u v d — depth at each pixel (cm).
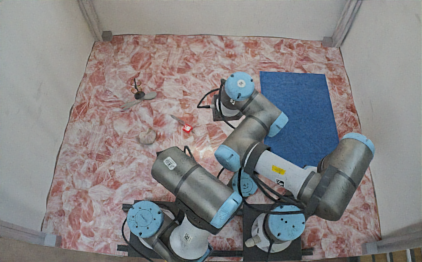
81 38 110.8
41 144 86.1
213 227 48.6
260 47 123.4
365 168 49.4
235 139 57.6
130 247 79.7
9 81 67.9
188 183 49.1
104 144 98.9
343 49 121.8
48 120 89.1
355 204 90.0
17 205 71.5
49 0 83.3
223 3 110.5
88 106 106.6
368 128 98.3
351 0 101.6
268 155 54.6
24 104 75.5
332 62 120.6
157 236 63.8
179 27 122.2
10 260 149.1
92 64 117.2
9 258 149.7
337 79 116.0
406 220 72.5
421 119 69.2
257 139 58.9
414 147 71.9
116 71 115.3
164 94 109.9
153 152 98.0
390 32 82.9
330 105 108.9
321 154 98.5
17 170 72.7
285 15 115.8
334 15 113.5
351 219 87.5
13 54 69.0
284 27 121.9
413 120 72.7
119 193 90.4
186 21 119.2
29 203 77.2
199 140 100.7
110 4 110.4
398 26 78.2
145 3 110.2
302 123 104.6
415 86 71.2
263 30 123.9
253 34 126.1
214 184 49.4
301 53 122.5
